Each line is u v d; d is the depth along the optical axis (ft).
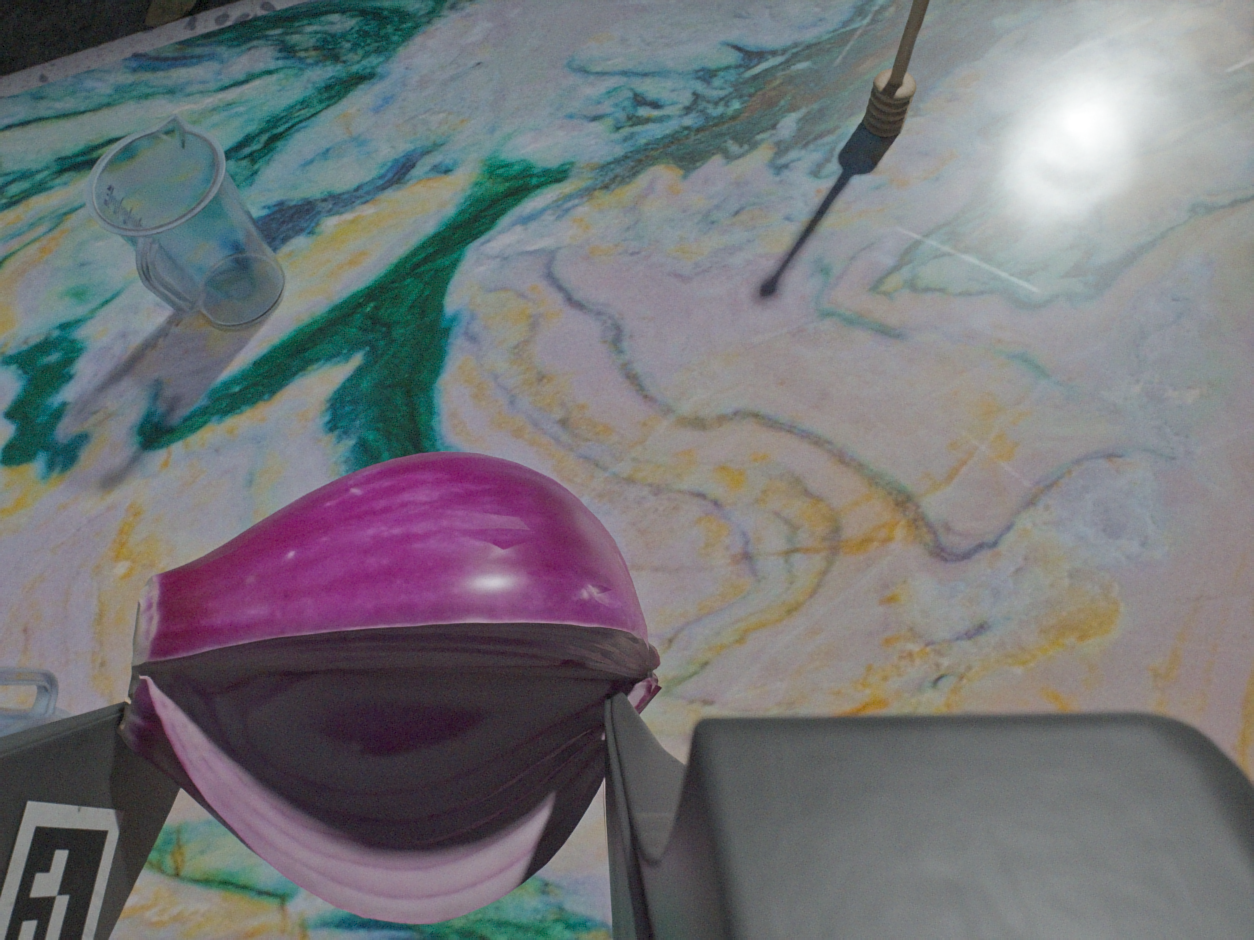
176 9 5.941
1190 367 1.194
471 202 1.364
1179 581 1.076
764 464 1.165
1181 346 1.207
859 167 1.357
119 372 1.271
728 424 1.191
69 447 1.225
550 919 0.960
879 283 1.270
